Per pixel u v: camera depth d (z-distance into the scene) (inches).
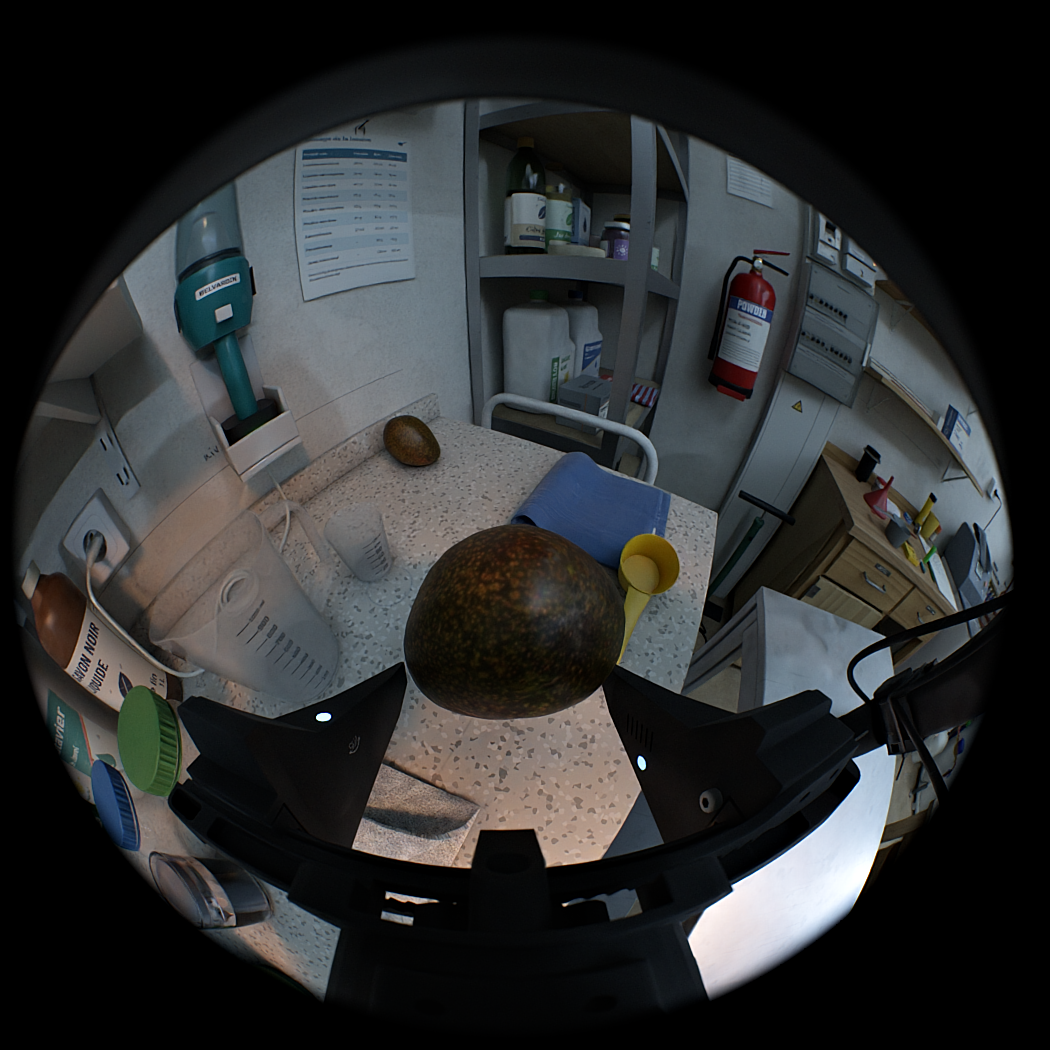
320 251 9.51
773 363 26.12
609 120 6.42
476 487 17.04
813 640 9.65
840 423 23.58
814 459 27.45
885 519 18.09
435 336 20.04
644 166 7.58
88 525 3.68
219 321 5.91
